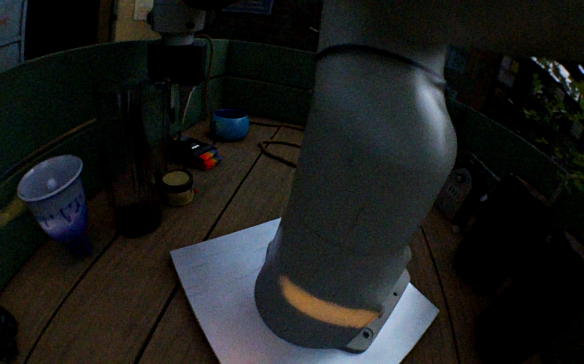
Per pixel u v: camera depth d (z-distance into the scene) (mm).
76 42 2718
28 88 148
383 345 219
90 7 2568
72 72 214
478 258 307
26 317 127
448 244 416
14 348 81
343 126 121
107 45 259
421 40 125
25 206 181
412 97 119
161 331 199
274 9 2800
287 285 197
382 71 130
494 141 502
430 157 112
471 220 514
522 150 386
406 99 117
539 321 136
